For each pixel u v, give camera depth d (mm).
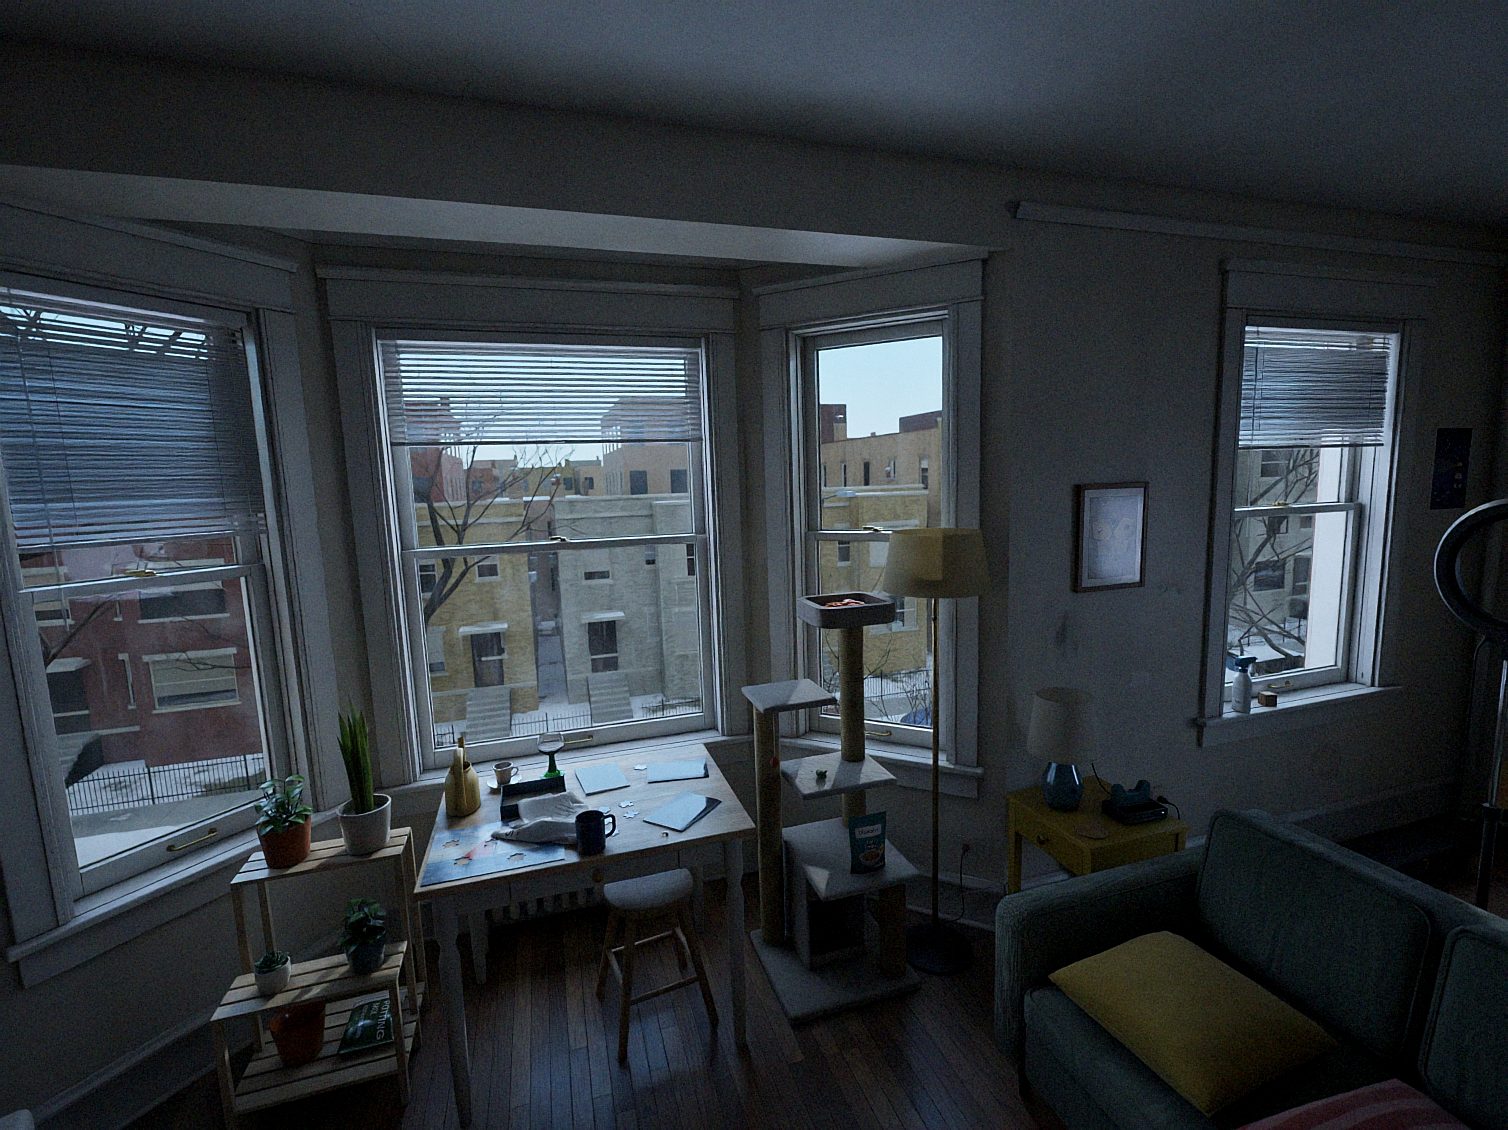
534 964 2554
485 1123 1924
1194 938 1987
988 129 2038
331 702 2424
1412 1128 1231
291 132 1675
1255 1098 1462
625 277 2663
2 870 1713
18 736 1730
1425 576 3193
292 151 1680
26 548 1758
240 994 1899
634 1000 2144
